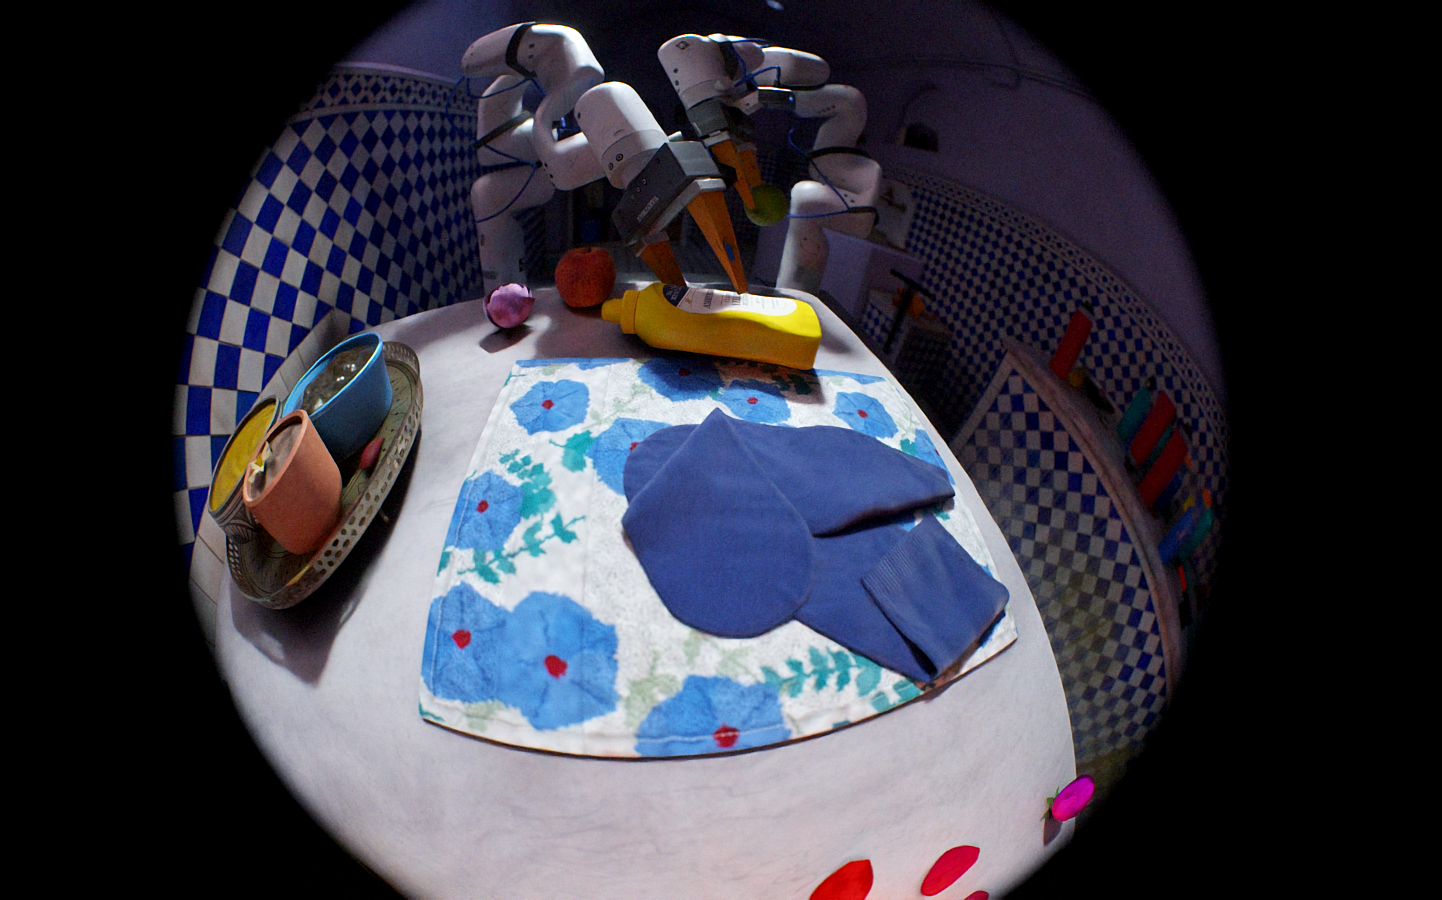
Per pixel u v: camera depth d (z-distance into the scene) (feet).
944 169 4.009
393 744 0.241
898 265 5.320
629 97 0.725
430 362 0.907
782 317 0.901
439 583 0.468
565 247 9.532
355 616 0.369
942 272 4.957
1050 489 1.898
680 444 0.755
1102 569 1.220
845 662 0.477
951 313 5.015
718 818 0.298
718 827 0.286
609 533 0.601
